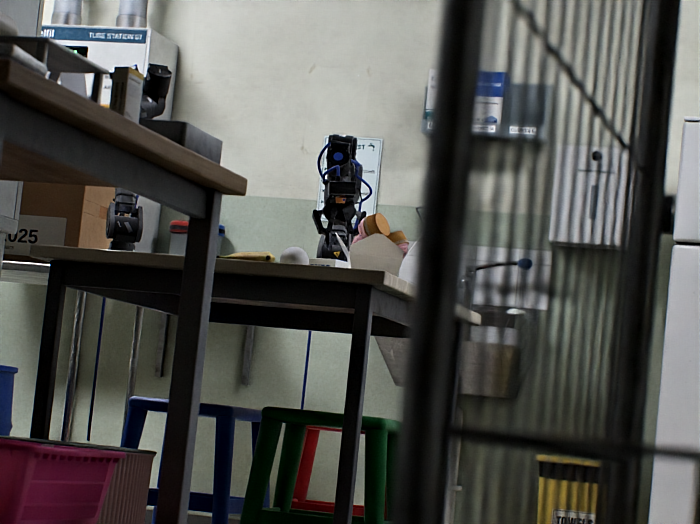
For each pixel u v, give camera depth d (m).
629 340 1.677
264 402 6.708
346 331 4.843
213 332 6.789
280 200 6.780
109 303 6.909
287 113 6.812
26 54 2.464
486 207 6.577
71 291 6.955
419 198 6.644
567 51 6.565
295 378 6.688
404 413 0.972
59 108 2.485
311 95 6.796
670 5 1.744
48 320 4.131
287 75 6.829
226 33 6.911
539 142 0.979
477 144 6.612
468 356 6.194
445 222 0.976
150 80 4.583
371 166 6.700
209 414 4.532
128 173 2.811
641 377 1.713
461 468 6.493
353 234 4.800
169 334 6.833
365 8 6.780
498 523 0.961
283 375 6.701
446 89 0.984
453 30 0.986
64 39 6.782
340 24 6.798
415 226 6.636
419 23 6.720
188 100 6.920
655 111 1.735
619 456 1.668
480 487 6.468
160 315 6.851
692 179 5.765
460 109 0.982
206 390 6.771
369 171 6.700
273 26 6.866
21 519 2.788
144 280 4.091
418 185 6.651
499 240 6.551
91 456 2.963
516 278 6.514
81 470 2.966
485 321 1.101
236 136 6.854
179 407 3.104
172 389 3.111
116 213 4.858
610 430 0.950
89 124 2.592
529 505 1.283
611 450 0.950
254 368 6.733
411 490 0.963
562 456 1.381
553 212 6.382
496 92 6.520
